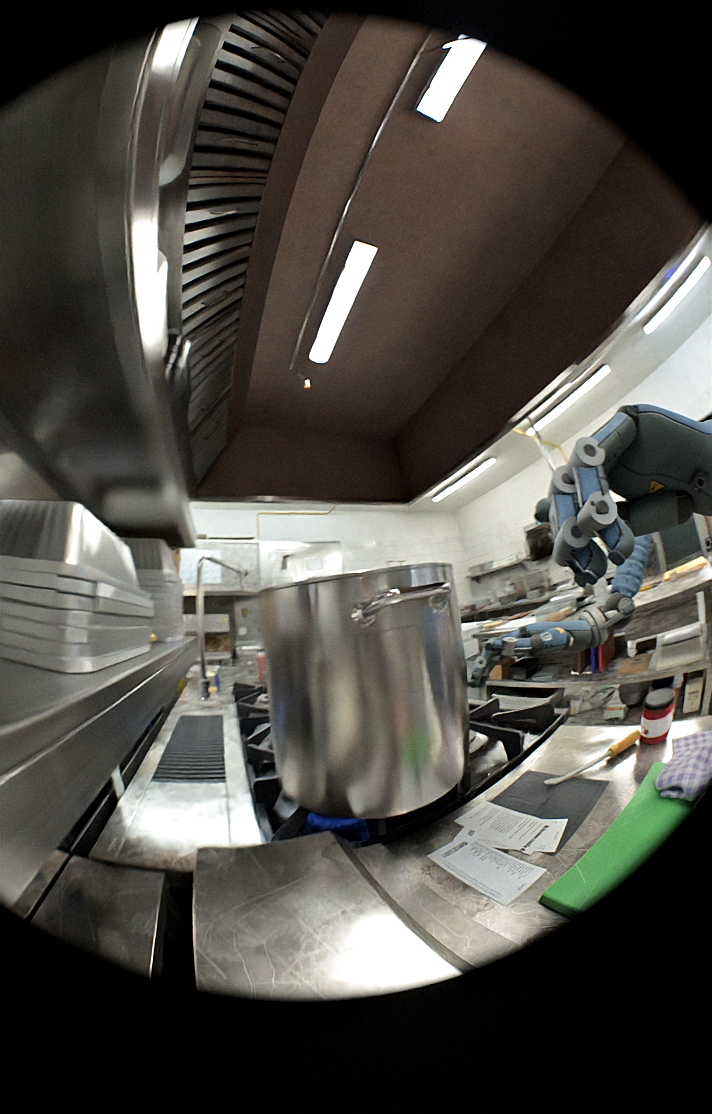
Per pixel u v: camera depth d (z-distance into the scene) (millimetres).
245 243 650
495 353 1153
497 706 499
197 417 1145
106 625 122
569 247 500
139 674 126
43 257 72
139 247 82
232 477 1736
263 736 590
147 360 142
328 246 834
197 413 1110
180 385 327
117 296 97
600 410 2039
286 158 416
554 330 774
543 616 1395
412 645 301
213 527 3796
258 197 514
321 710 292
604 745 156
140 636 185
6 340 107
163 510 415
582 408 2062
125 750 79
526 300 867
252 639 3329
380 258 878
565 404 1956
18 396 156
